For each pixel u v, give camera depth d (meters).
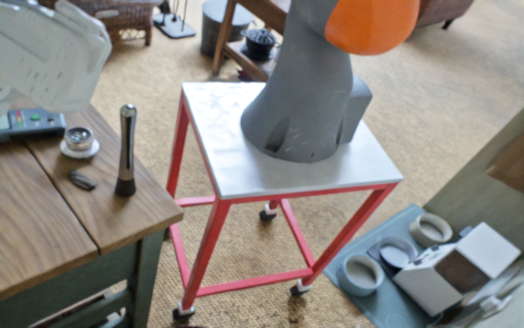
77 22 0.347
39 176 0.685
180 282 1.448
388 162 1.012
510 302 1.270
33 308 0.703
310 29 0.786
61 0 0.346
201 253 1.007
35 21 0.340
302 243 1.440
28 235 0.610
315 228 1.757
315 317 1.477
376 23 0.660
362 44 0.699
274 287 1.520
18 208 0.636
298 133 0.888
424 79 2.917
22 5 0.342
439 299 1.519
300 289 1.449
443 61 3.194
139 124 1.939
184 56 2.413
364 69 2.812
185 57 2.408
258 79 2.080
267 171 0.893
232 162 0.887
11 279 0.561
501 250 1.413
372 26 0.664
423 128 2.483
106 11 2.070
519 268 1.647
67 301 0.761
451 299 1.478
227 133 0.947
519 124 1.535
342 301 1.547
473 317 1.435
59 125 0.737
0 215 0.621
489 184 1.708
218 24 2.276
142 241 0.737
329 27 0.712
